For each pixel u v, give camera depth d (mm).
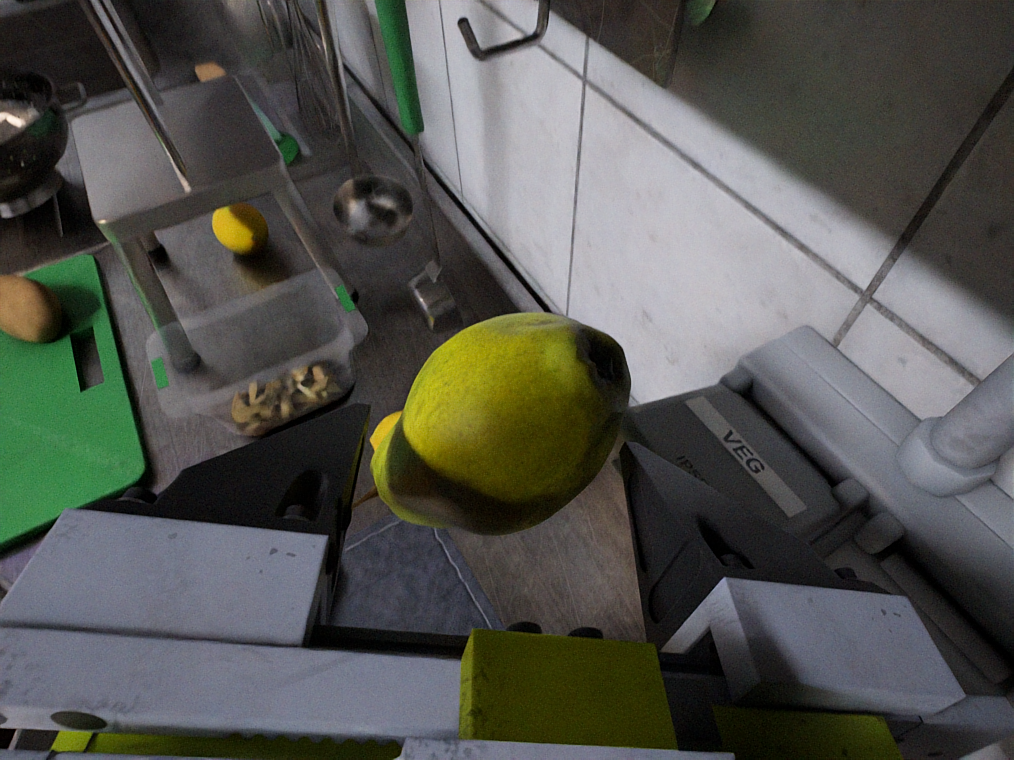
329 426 144
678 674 107
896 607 118
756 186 252
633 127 308
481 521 149
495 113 446
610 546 483
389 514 506
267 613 89
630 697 80
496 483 140
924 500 209
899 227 204
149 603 86
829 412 231
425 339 619
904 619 116
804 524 201
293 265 693
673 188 301
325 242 594
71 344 618
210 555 94
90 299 656
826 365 244
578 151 366
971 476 196
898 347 224
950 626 195
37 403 575
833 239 229
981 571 194
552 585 466
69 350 613
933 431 203
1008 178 169
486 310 594
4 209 771
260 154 521
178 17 1097
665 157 296
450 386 144
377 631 106
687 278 323
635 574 469
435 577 470
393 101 665
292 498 116
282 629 87
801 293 255
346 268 686
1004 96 161
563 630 446
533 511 148
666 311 355
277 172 518
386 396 578
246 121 553
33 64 1206
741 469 211
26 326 595
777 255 258
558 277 473
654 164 306
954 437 193
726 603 111
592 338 152
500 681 78
